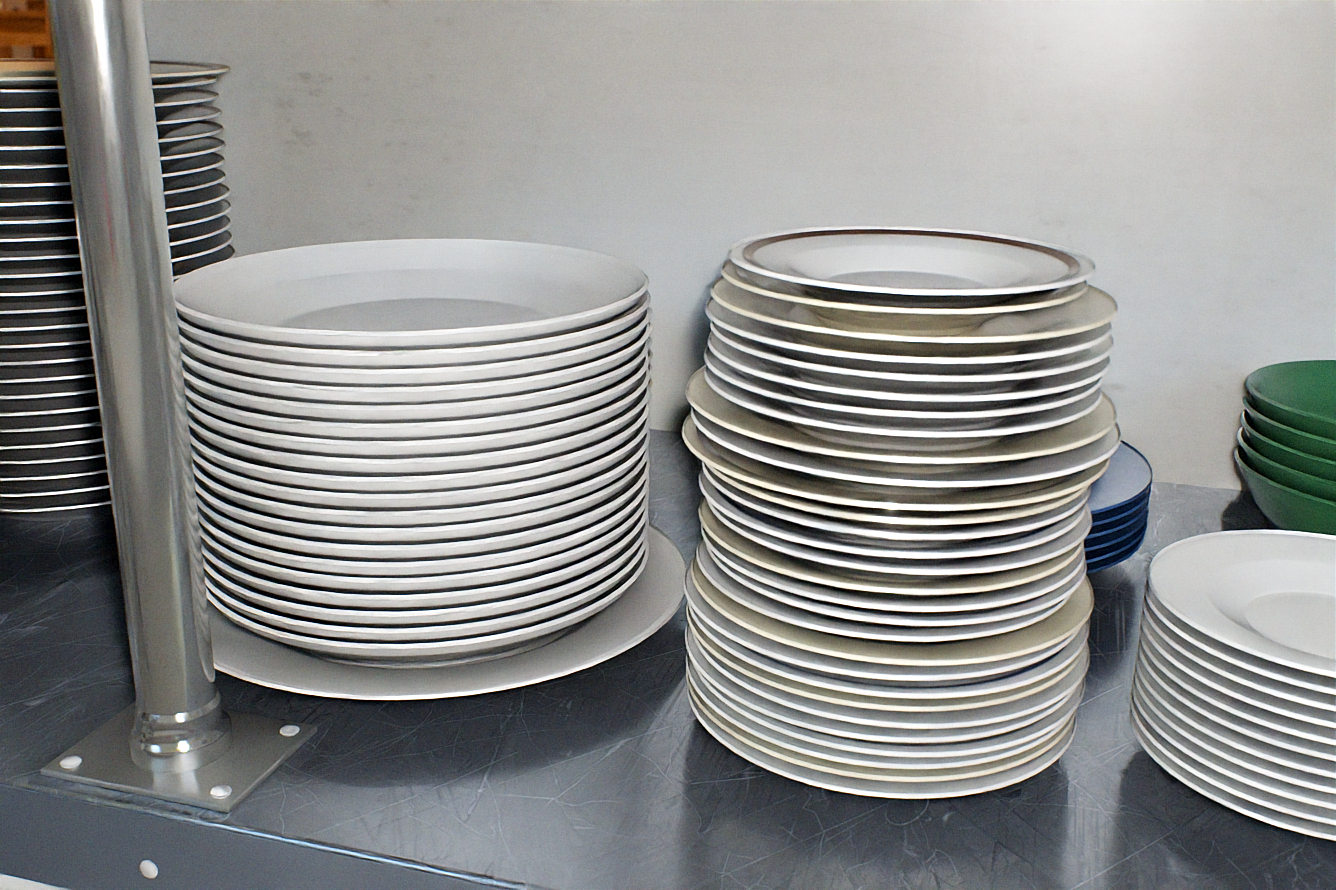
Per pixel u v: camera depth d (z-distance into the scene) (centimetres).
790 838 51.4
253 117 103.2
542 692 62.1
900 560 51.8
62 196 74.9
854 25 88.1
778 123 91.5
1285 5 80.5
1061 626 52.5
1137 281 87.7
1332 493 71.2
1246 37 81.6
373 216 102.7
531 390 56.7
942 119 88.3
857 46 88.5
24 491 77.6
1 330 73.2
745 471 50.9
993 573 51.5
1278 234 84.4
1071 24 84.3
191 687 54.5
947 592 48.8
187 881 53.3
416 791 54.2
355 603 57.5
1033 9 84.7
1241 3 81.2
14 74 85.1
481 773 55.5
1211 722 51.7
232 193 105.8
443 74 97.6
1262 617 54.2
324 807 53.0
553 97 95.7
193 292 63.1
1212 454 89.6
